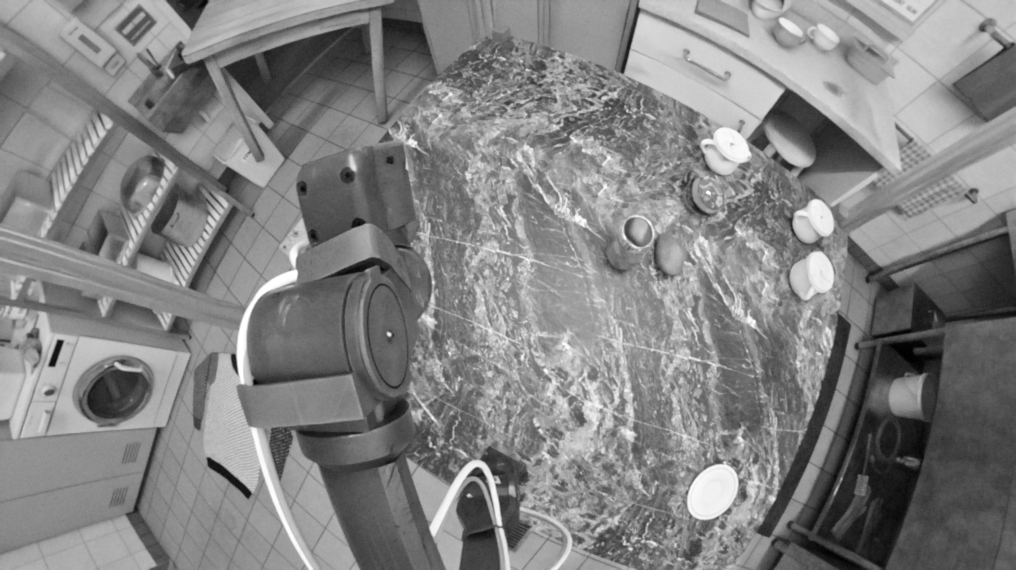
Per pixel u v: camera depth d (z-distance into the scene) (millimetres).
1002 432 346
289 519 100
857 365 1164
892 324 1029
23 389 513
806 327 577
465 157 716
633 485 534
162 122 849
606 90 750
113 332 892
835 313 577
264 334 111
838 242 619
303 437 112
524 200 681
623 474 542
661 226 653
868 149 516
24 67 392
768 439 527
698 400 565
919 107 547
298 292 121
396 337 144
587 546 507
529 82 766
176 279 1272
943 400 560
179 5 2068
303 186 143
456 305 636
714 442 540
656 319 608
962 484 390
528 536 1127
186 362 1353
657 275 629
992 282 649
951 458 454
